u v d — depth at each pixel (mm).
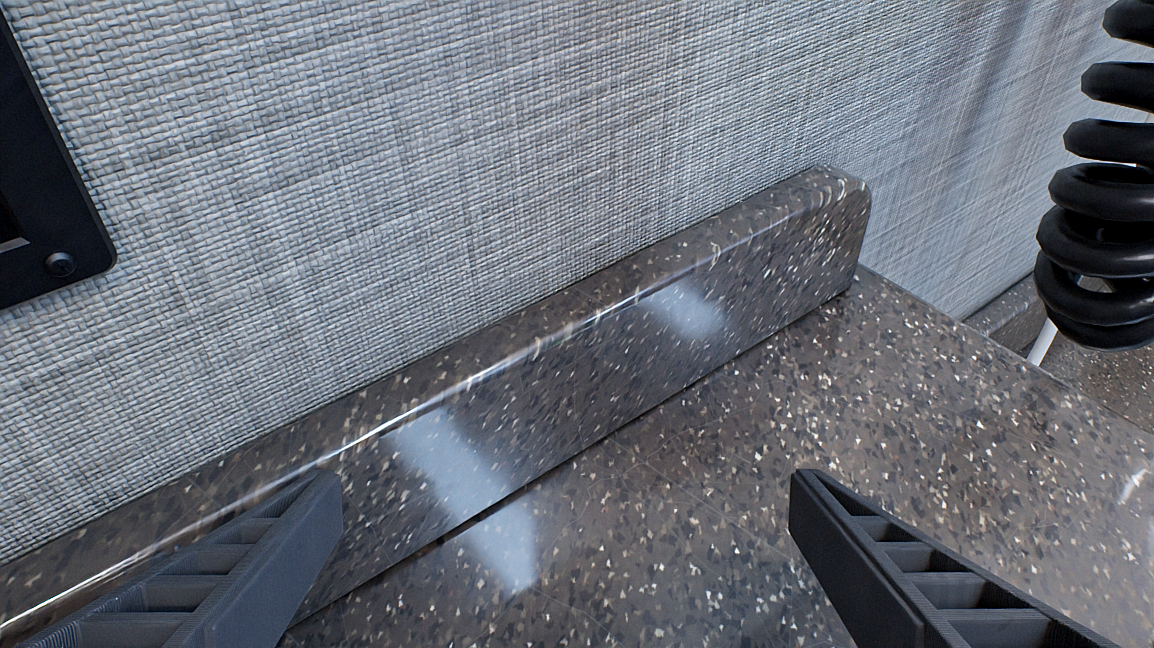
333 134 177
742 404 289
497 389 227
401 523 233
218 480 195
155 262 168
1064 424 280
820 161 306
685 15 223
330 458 202
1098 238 170
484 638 226
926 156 358
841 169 302
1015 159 423
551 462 264
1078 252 153
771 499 259
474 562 244
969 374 298
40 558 180
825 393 293
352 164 184
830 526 124
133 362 177
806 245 292
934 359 305
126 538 184
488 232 221
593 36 207
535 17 194
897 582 102
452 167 202
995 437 276
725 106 255
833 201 287
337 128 177
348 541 222
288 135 171
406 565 243
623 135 233
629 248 263
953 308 486
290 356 202
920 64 314
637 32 216
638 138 238
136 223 161
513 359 226
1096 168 161
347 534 220
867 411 286
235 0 151
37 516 182
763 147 279
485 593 236
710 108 251
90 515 191
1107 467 266
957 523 251
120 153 153
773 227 273
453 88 190
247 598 102
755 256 275
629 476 267
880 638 104
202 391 192
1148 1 134
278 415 210
